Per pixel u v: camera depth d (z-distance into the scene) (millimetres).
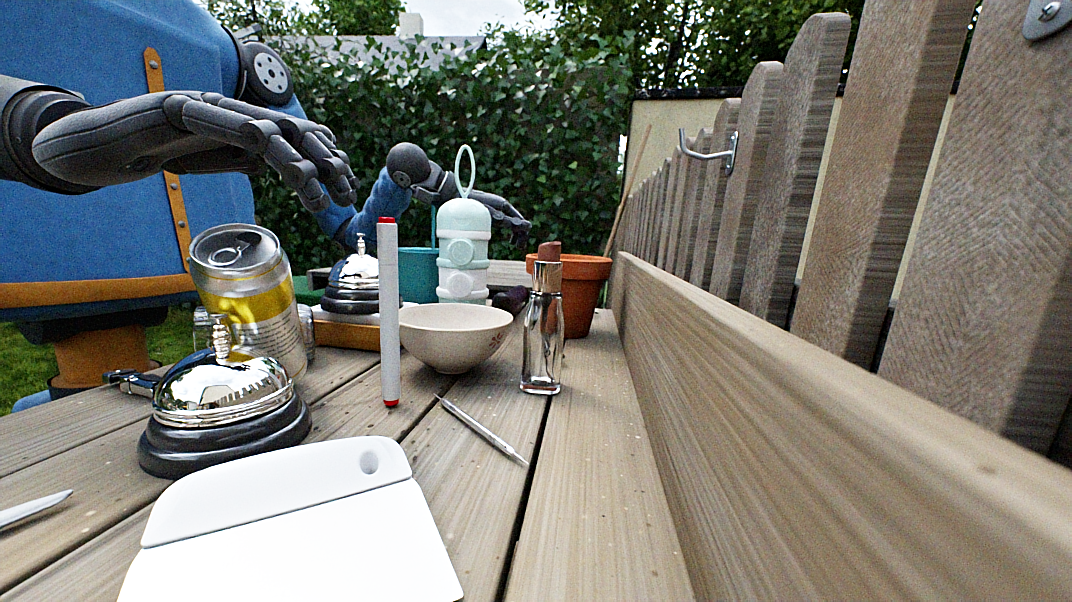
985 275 169
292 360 324
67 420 289
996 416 159
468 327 469
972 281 174
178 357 2639
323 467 207
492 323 455
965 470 59
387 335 315
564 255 642
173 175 540
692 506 181
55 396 554
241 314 265
